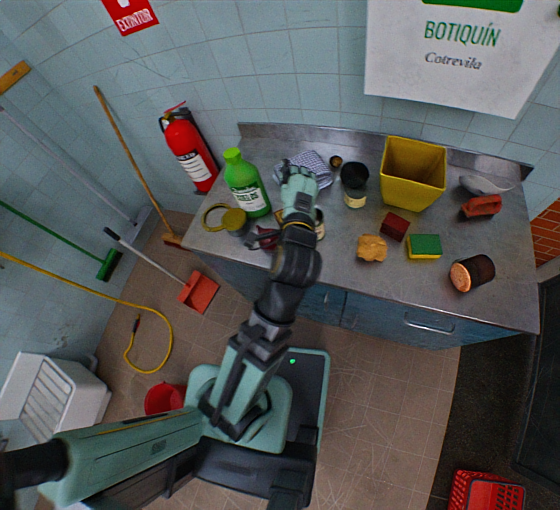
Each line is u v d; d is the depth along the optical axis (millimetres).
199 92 893
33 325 1227
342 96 739
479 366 1191
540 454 770
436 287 626
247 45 659
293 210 457
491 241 642
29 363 1198
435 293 620
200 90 882
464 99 461
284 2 510
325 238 761
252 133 1024
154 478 455
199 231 870
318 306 1050
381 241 670
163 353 1618
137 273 1969
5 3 588
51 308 1336
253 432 503
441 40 374
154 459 445
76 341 1548
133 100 1015
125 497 365
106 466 322
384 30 401
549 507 763
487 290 587
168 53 742
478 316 565
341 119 829
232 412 496
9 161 945
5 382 1070
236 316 1643
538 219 897
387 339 1289
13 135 926
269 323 414
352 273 697
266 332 432
